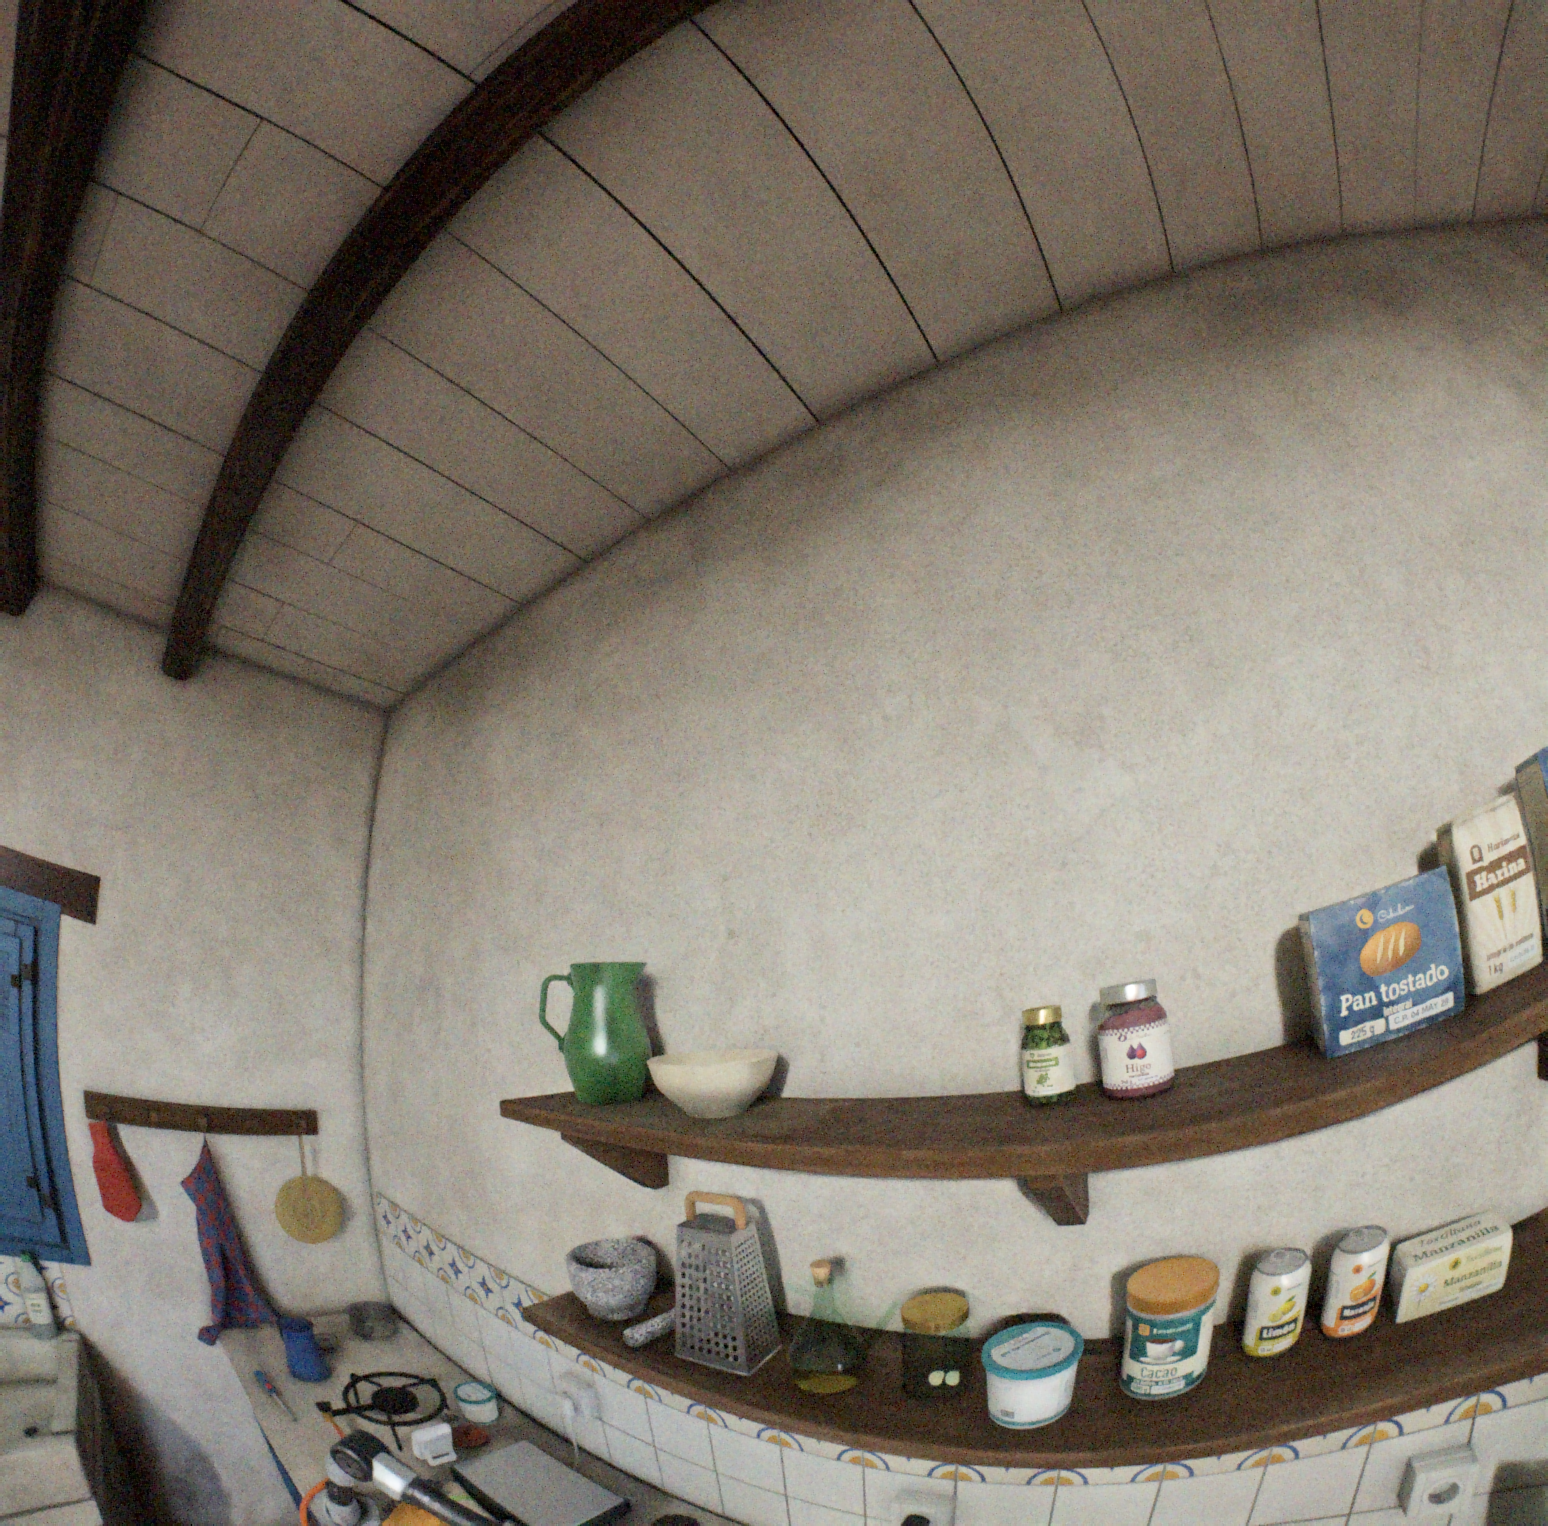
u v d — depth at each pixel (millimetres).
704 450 1080
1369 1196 303
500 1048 1094
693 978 869
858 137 539
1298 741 497
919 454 885
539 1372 804
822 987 750
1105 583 669
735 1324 506
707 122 513
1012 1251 515
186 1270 728
